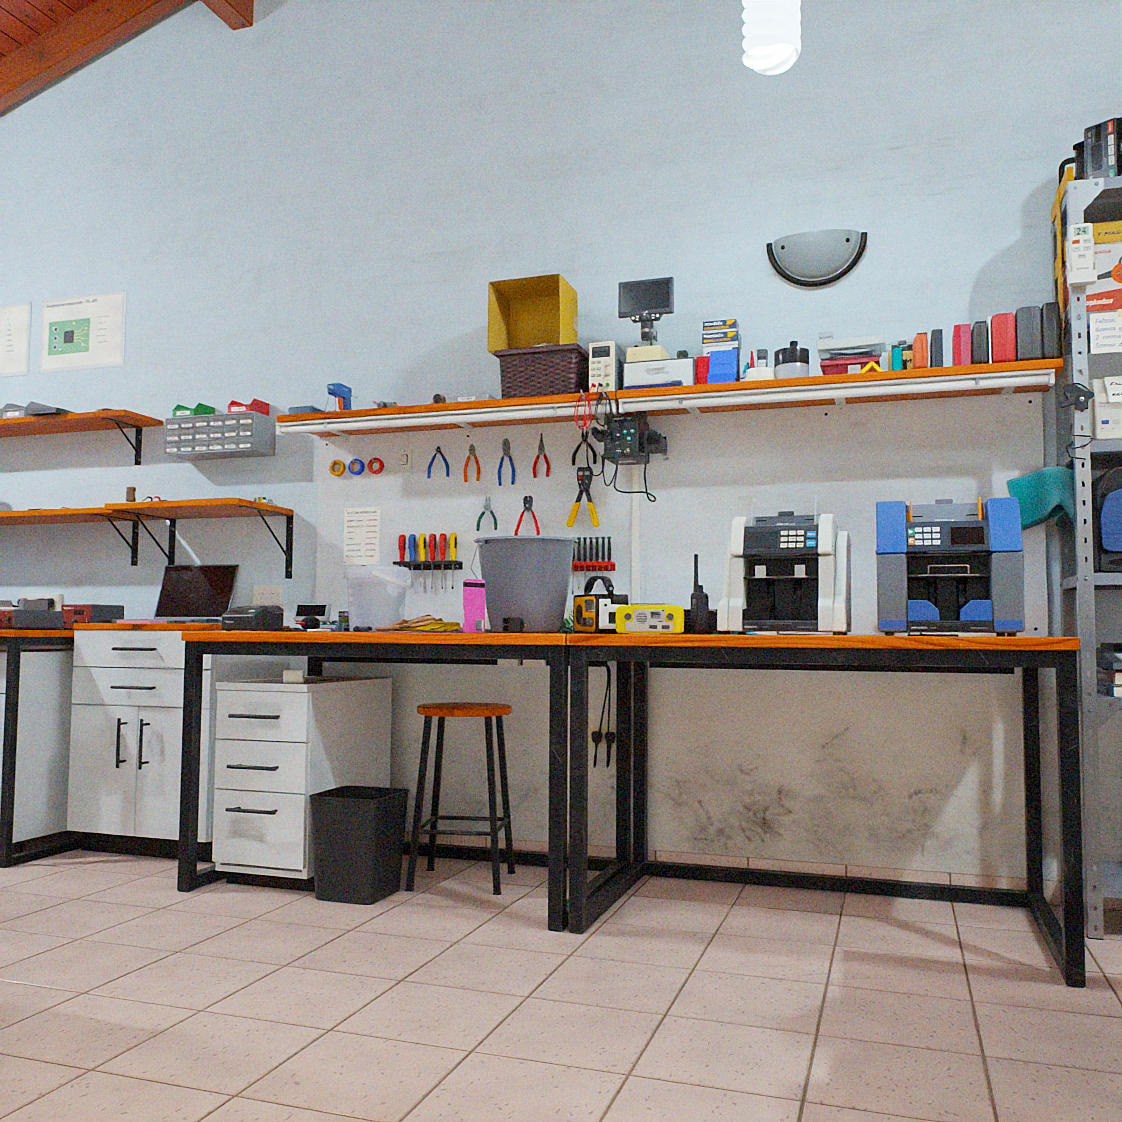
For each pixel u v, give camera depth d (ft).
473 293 12.025
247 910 9.245
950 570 8.420
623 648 8.614
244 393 12.973
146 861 11.190
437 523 11.906
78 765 11.544
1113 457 9.594
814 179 10.820
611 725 11.109
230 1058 6.028
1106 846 9.532
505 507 11.643
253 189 13.136
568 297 10.955
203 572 12.812
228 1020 6.618
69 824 11.530
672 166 11.337
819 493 10.525
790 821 10.465
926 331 10.353
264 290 12.978
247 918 8.999
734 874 10.371
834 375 9.655
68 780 11.941
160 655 11.282
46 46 13.984
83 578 13.607
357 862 9.473
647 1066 5.959
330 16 12.930
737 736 10.695
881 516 8.457
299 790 9.781
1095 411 8.896
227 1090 5.606
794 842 10.439
